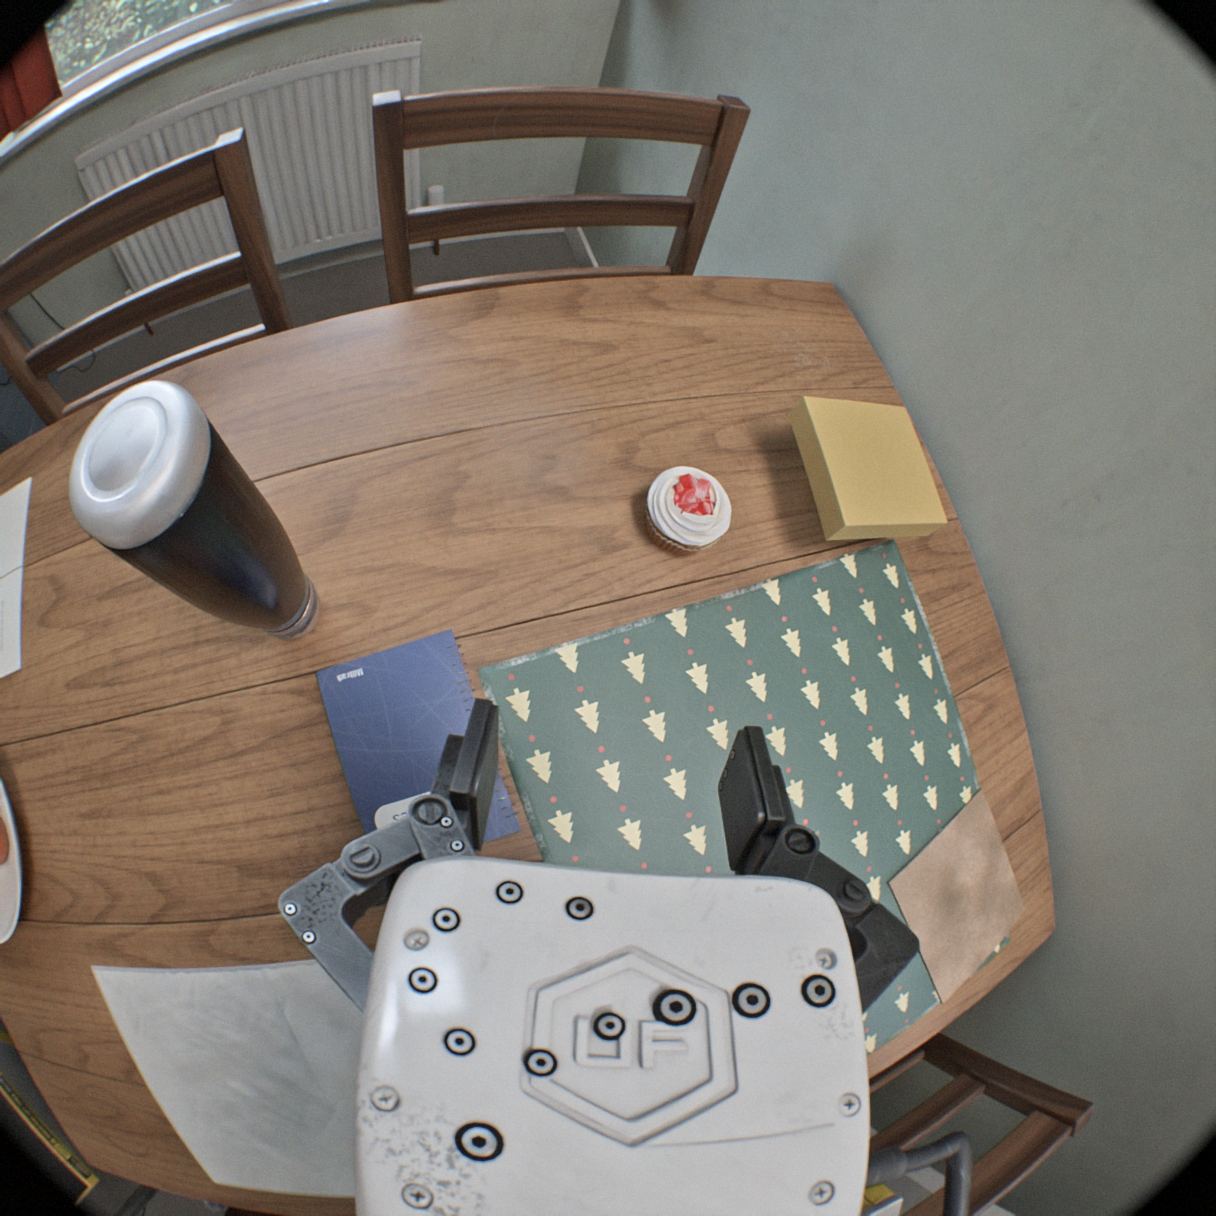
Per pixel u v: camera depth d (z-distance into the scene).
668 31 0.687
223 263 0.445
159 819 0.315
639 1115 0.066
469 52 0.835
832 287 0.610
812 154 0.561
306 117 0.791
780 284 0.588
